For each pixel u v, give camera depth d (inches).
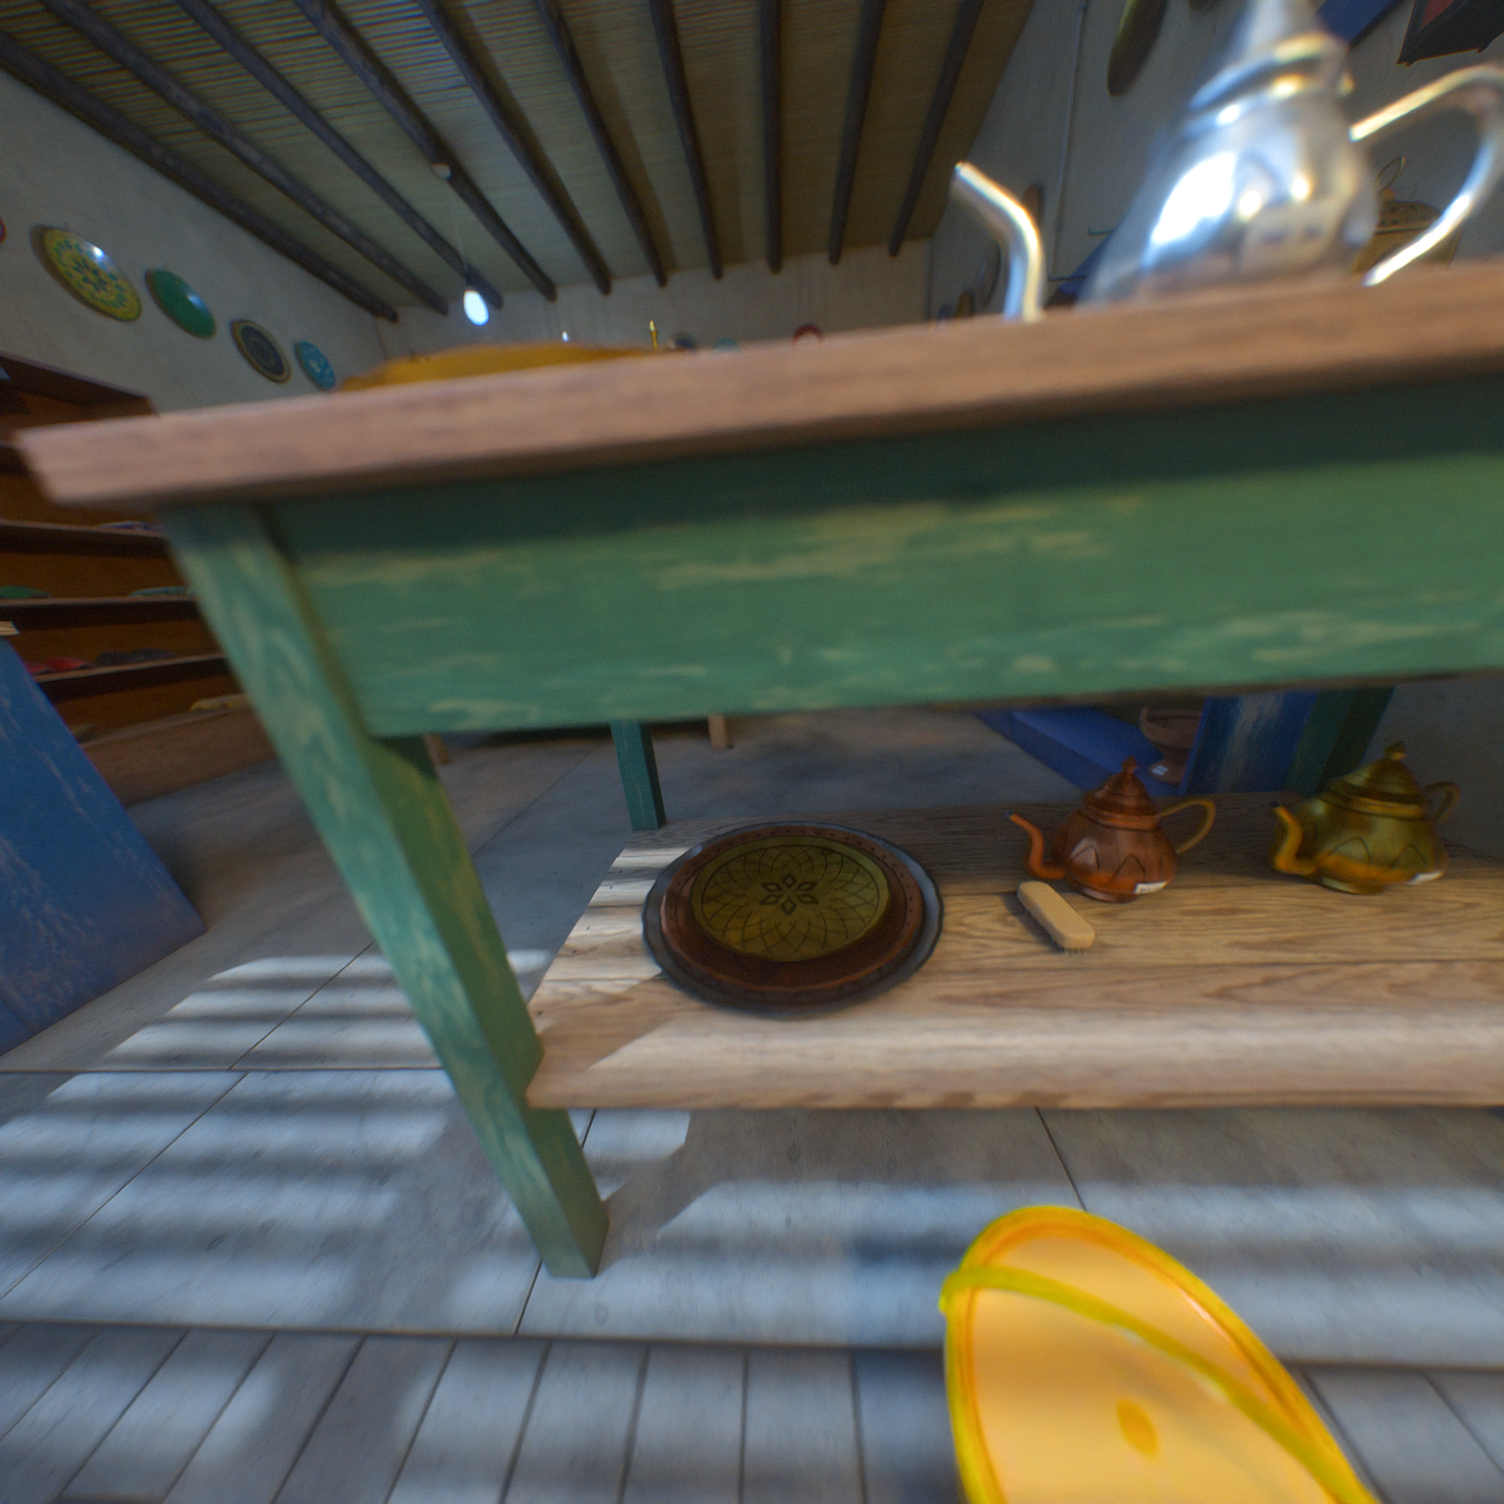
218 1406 17.25
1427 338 6.31
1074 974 18.33
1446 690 33.78
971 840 27.93
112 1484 15.80
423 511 8.63
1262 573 8.43
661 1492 14.88
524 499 8.48
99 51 75.32
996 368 6.63
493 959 14.35
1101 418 7.65
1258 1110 23.60
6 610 73.57
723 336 143.21
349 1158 24.74
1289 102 7.43
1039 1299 13.76
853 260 135.16
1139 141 58.40
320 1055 30.72
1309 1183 20.77
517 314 143.31
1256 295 6.21
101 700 83.16
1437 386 7.30
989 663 9.26
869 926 20.51
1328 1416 15.37
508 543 8.78
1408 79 33.98
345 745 10.25
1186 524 8.18
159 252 94.81
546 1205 17.37
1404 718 36.19
